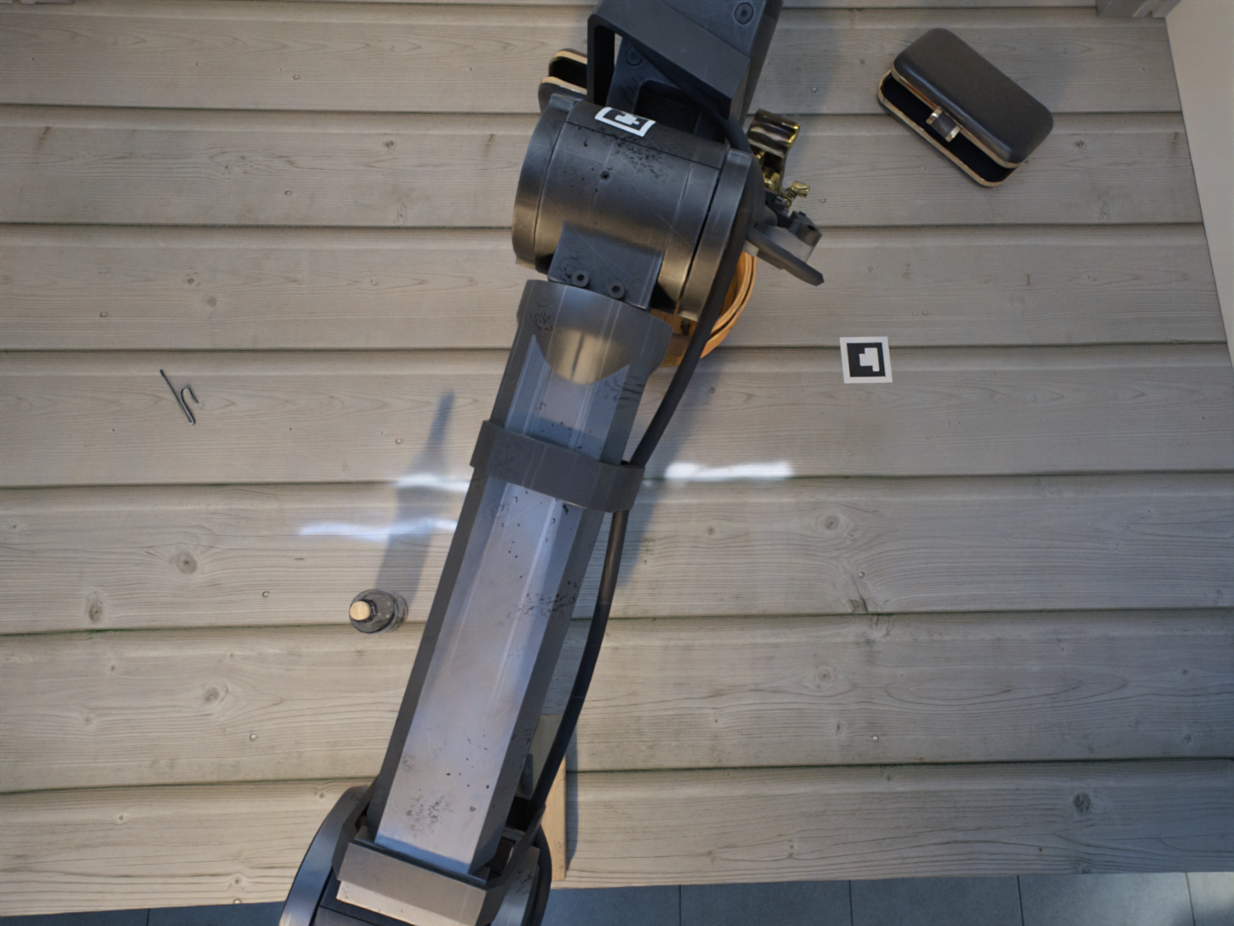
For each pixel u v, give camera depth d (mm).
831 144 845
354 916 262
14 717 690
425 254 799
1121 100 870
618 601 731
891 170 841
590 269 239
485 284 795
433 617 258
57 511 729
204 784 684
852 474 767
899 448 774
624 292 237
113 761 685
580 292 237
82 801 677
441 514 742
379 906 259
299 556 729
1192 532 767
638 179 232
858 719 717
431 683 254
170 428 750
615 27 252
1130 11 885
